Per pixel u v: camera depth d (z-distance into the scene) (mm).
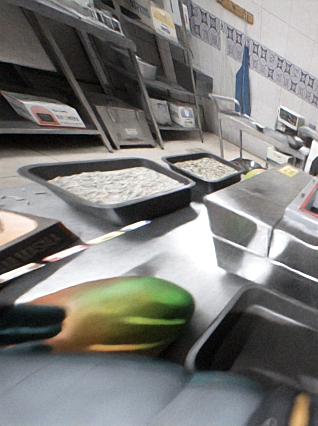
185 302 162
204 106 3002
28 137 1375
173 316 148
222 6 2184
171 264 237
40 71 1410
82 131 1420
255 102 2817
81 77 1637
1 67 1276
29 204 217
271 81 2587
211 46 2468
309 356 225
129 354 119
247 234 182
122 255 219
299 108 2739
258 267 224
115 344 113
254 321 227
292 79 2517
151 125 2025
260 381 185
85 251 205
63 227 194
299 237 175
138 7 1660
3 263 154
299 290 244
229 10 2194
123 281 133
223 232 188
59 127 1322
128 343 118
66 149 1452
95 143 1663
